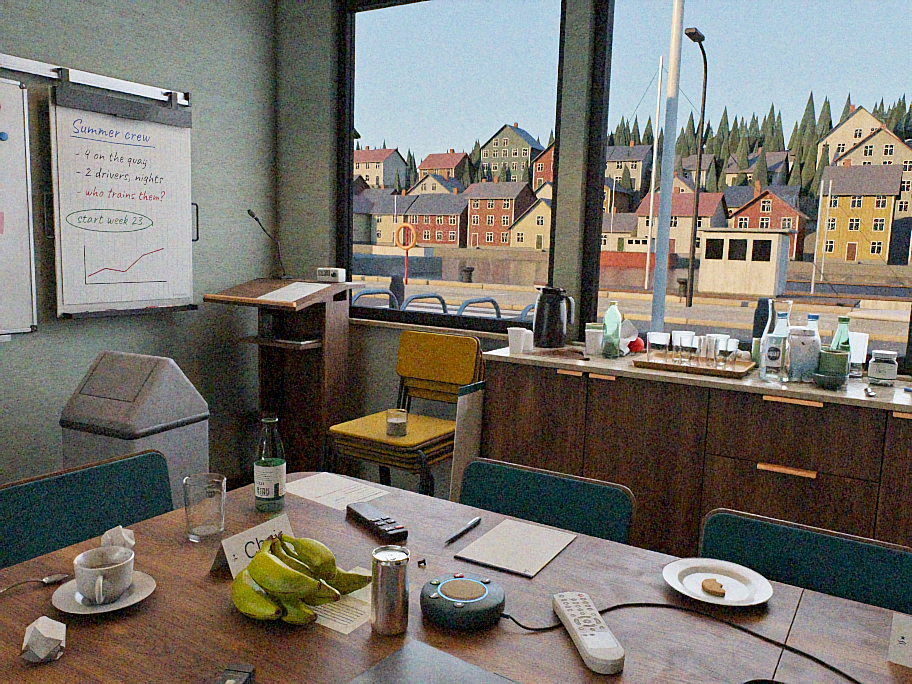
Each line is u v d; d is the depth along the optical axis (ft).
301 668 3.121
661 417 7.883
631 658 3.275
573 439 8.443
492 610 3.484
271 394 11.829
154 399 8.343
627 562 4.267
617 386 8.107
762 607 3.781
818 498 7.152
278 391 11.955
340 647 3.290
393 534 4.432
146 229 10.191
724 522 4.541
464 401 8.644
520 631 3.473
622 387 8.078
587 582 3.998
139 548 4.247
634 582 4.016
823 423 7.065
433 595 3.552
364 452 9.231
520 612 3.651
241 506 4.951
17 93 8.737
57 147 9.049
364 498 5.174
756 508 7.463
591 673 3.151
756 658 3.307
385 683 2.905
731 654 3.333
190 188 10.751
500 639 3.398
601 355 8.986
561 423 8.502
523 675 3.121
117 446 8.189
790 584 4.318
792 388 7.225
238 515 4.792
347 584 3.741
